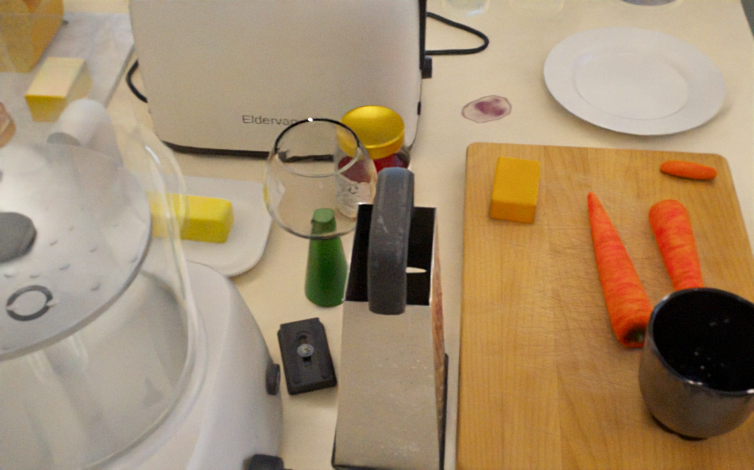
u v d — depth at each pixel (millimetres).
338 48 784
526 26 1051
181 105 849
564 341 706
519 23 1055
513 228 793
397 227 510
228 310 571
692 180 832
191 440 506
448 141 910
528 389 675
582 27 1047
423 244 614
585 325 717
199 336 548
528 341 707
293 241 816
